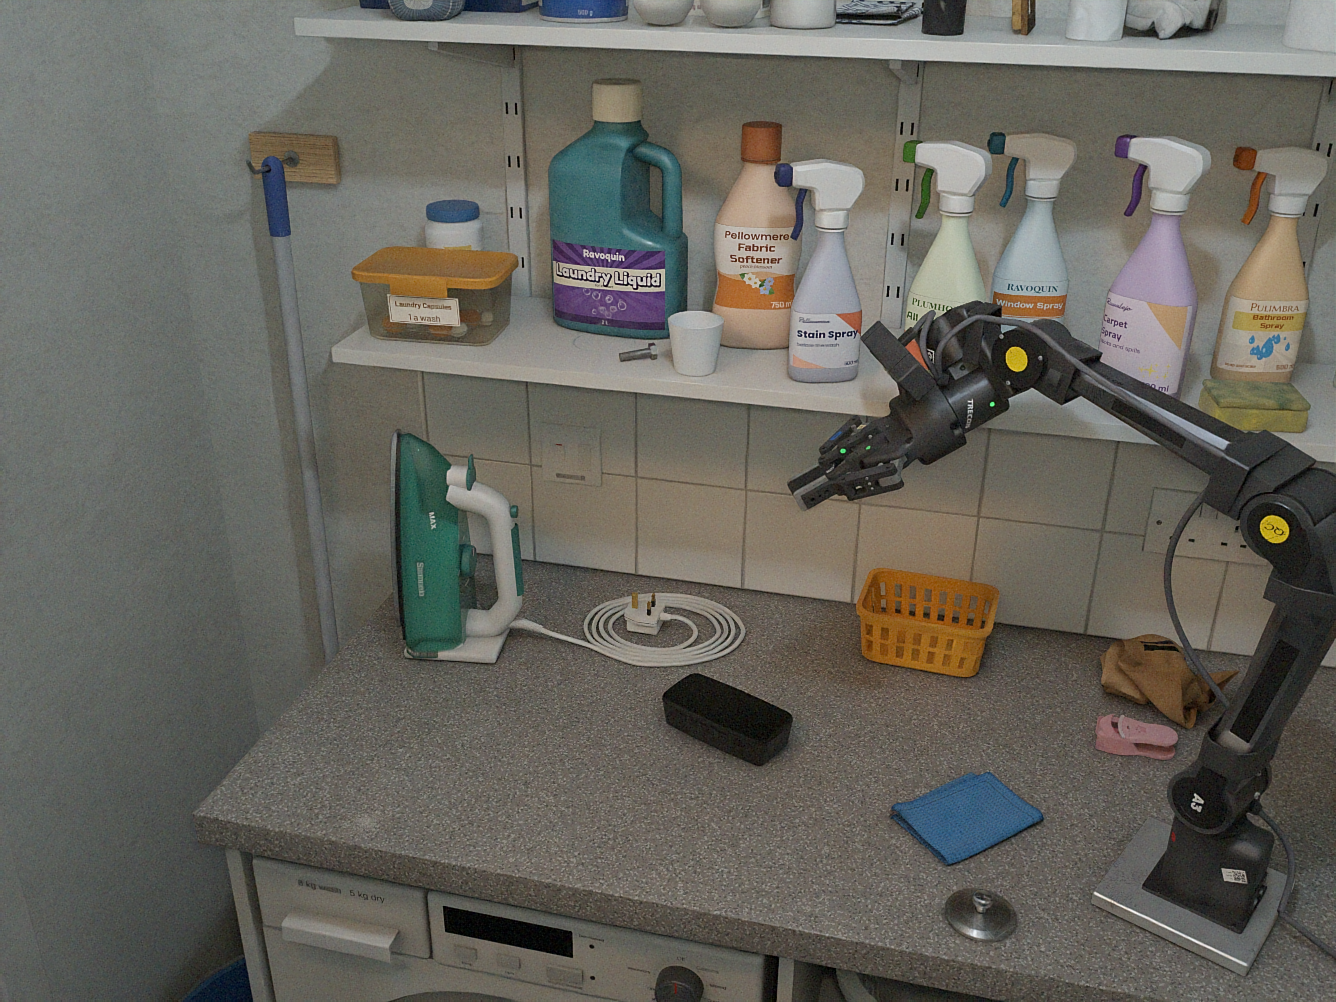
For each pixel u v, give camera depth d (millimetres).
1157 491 1579
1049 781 1423
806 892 1266
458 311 1481
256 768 1435
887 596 1708
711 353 1409
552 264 1541
